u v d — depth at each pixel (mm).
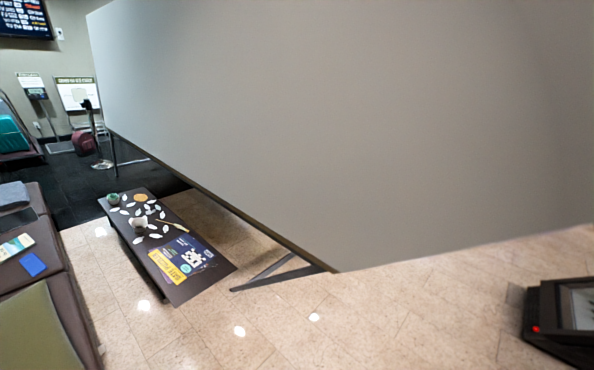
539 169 225
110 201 1075
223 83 513
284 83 398
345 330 924
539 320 894
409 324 952
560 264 1273
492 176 252
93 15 920
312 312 989
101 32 930
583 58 185
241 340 881
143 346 855
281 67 390
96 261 1217
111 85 1112
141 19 662
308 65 354
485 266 1247
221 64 494
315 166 420
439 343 888
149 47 693
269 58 400
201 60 538
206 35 492
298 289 1091
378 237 384
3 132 1939
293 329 923
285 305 1016
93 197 1798
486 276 1186
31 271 739
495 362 834
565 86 196
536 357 852
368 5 271
